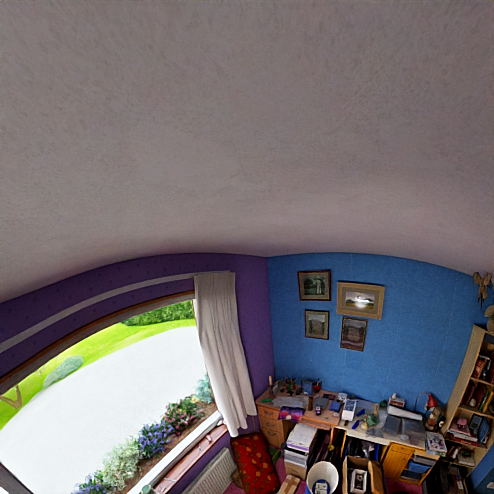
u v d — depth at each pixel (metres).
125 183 0.111
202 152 0.120
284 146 0.144
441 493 1.527
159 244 0.629
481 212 0.180
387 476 2.127
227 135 0.091
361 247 1.196
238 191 0.337
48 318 0.317
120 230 0.297
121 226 0.276
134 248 0.528
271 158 0.186
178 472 1.480
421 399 1.983
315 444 2.240
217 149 0.123
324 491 1.790
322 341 2.155
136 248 0.540
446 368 1.665
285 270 1.836
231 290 1.410
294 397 2.348
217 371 1.501
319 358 2.293
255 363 2.213
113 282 0.628
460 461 1.846
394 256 1.324
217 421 2.013
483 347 1.319
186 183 0.216
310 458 2.100
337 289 1.703
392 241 0.861
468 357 1.397
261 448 2.172
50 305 0.322
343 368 2.230
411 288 1.431
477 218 0.220
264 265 1.824
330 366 2.289
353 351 2.062
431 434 1.748
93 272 0.481
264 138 0.114
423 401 1.983
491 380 1.262
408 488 2.020
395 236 0.745
